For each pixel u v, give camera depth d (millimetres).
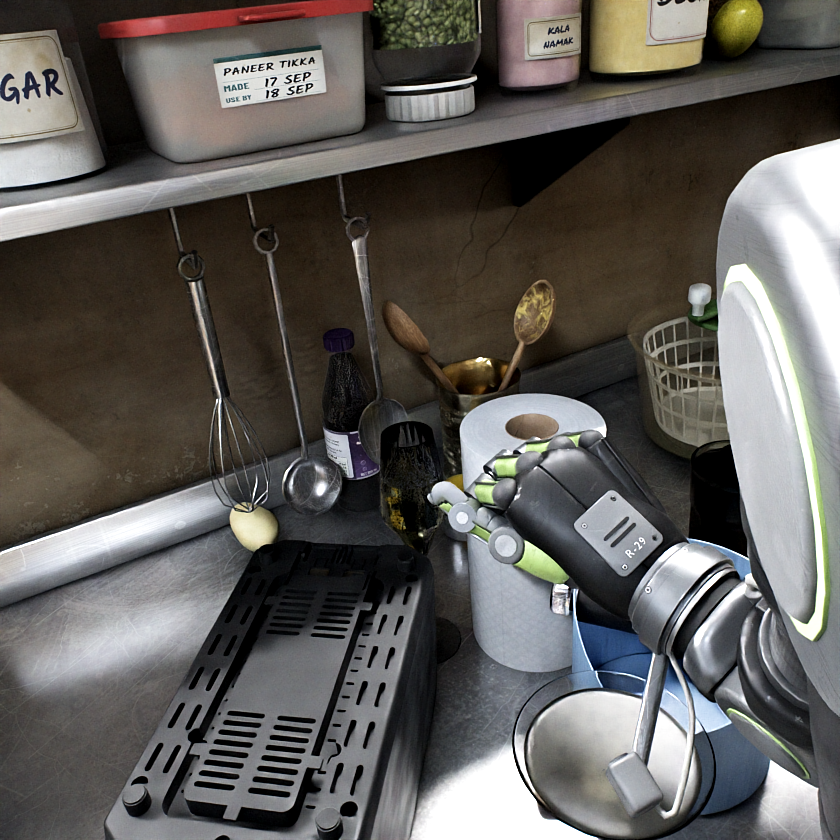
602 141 809
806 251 90
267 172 591
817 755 130
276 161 591
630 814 376
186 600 840
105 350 817
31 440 818
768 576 131
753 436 114
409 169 902
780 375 99
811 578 102
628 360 1186
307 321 917
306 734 465
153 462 895
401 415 856
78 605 850
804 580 103
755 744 367
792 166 101
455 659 729
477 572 690
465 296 1013
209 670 523
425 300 985
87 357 811
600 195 1053
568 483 430
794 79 818
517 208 997
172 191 563
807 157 102
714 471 753
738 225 115
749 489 128
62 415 823
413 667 536
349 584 582
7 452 811
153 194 558
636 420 1088
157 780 450
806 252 90
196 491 917
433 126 655
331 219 880
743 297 112
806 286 89
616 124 783
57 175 569
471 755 636
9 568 844
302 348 928
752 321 106
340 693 508
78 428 837
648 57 765
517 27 732
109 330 811
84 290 783
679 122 1069
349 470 902
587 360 1143
